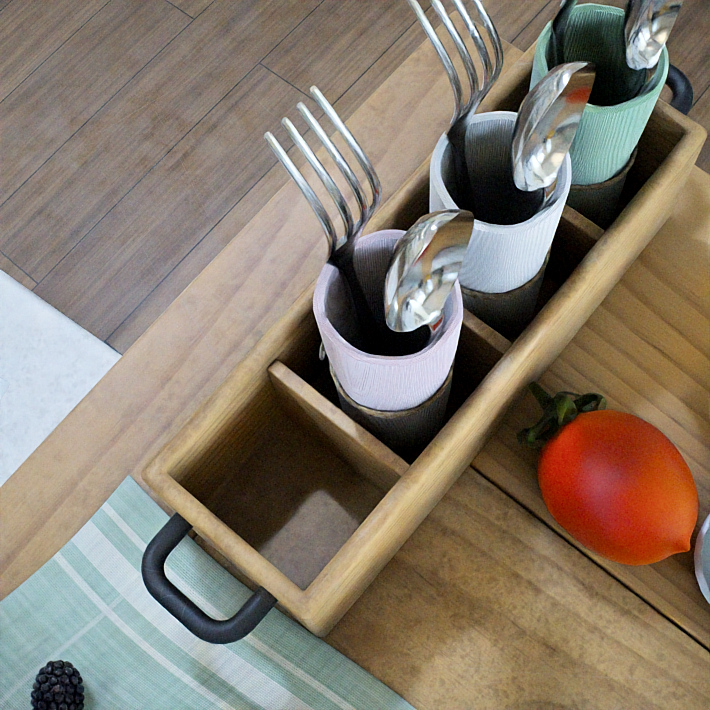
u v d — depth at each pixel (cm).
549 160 35.6
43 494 47.5
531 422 47.3
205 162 139.9
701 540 43.4
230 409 41.4
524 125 31.5
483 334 41.8
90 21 149.6
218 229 136.2
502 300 42.9
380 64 143.8
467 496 46.3
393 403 39.7
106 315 132.9
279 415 47.1
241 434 44.4
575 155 41.3
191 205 137.7
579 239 43.9
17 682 44.4
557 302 41.2
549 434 44.3
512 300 43.2
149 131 142.2
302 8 148.0
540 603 44.5
